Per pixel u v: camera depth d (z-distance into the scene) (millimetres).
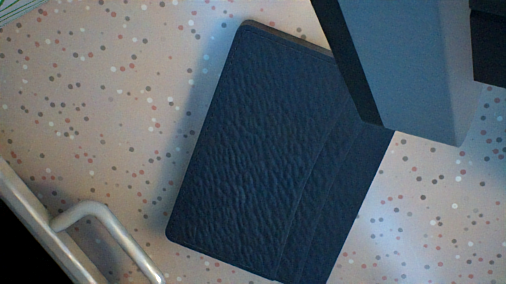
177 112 391
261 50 367
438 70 50
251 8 369
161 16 376
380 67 53
